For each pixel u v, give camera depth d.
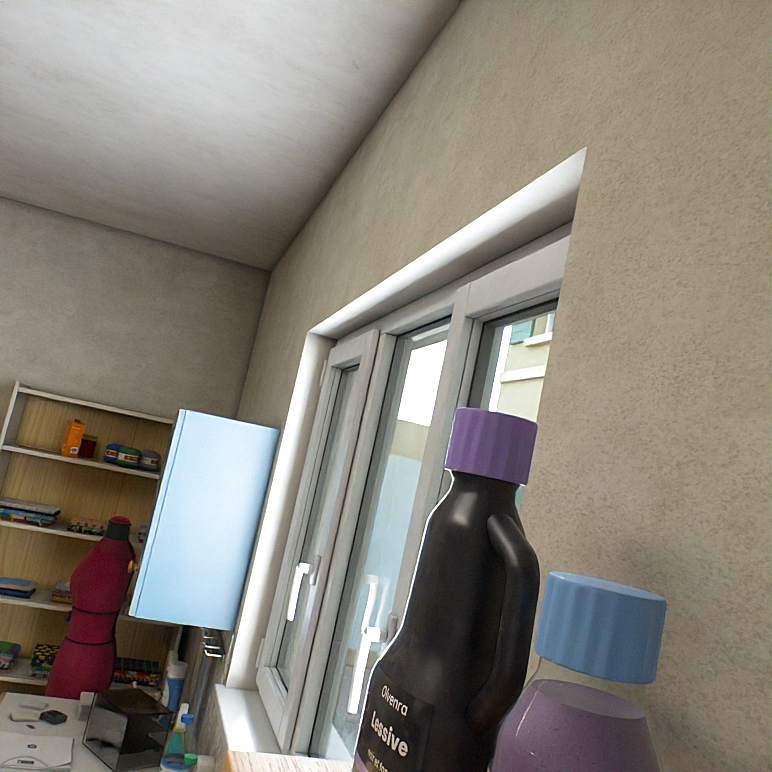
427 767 0.464
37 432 3.603
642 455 0.581
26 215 3.677
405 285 1.528
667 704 0.492
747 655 0.441
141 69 2.040
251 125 2.248
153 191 3.071
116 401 3.743
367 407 1.795
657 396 0.581
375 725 0.511
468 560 0.501
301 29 1.691
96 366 3.726
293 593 1.759
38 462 3.596
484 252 1.219
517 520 0.522
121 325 3.773
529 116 0.979
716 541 0.486
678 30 0.680
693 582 0.496
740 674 0.442
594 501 0.628
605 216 0.726
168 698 2.761
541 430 0.744
